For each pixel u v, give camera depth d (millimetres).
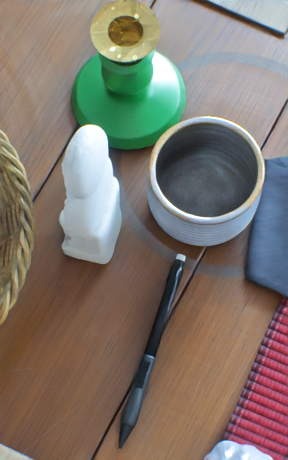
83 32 853
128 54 725
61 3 861
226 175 802
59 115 831
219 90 838
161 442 755
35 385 767
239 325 781
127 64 746
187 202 797
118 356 774
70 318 782
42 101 834
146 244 799
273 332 776
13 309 784
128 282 790
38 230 802
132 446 754
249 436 753
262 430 754
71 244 764
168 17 857
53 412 761
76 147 643
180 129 754
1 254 769
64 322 781
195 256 797
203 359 773
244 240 800
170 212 735
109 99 811
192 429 758
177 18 857
